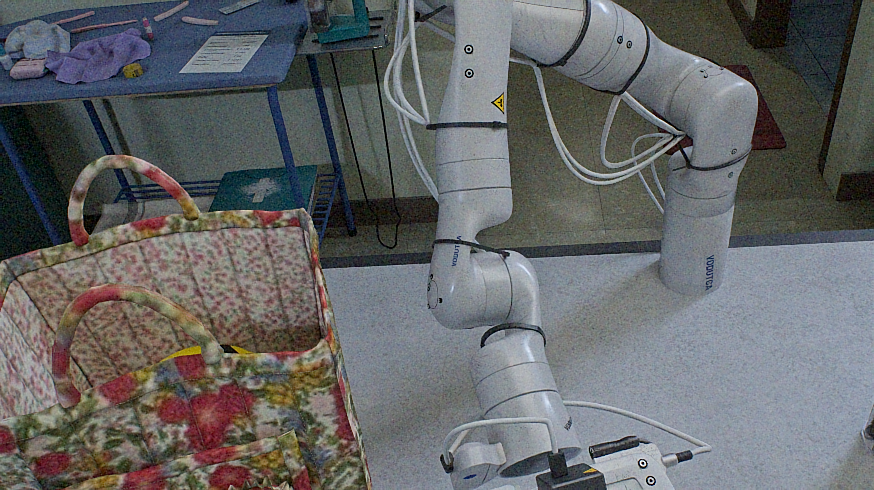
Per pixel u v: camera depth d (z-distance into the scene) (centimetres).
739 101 96.8
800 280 116.3
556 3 84.1
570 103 309.0
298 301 102.4
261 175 229.3
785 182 256.4
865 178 240.5
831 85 297.2
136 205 238.0
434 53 224.2
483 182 73.4
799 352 106.1
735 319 111.9
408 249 251.4
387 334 117.2
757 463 94.0
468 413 104.4
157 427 79.5
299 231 95.5
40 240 247.2
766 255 121.2
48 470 77.8
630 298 117.3
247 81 176.9
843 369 103.2
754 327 110.4
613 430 99.8
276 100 184.5
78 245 94.2
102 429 77.6
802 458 93.9
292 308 103.0
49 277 95.1
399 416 105.3
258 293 101.4
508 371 69.5
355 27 186.6
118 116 243.3
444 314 73.7
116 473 81.0
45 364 96.2
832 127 245.9
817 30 331.2
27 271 93.9
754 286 116.4
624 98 92.0
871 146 234.9
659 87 100.1
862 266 117.1
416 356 113.2
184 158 251.7
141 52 190.9
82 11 217.2
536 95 316.6
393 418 105.1
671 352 108.6
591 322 114.5
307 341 107.0
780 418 98.5
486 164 73.5
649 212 252.3
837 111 241.9
